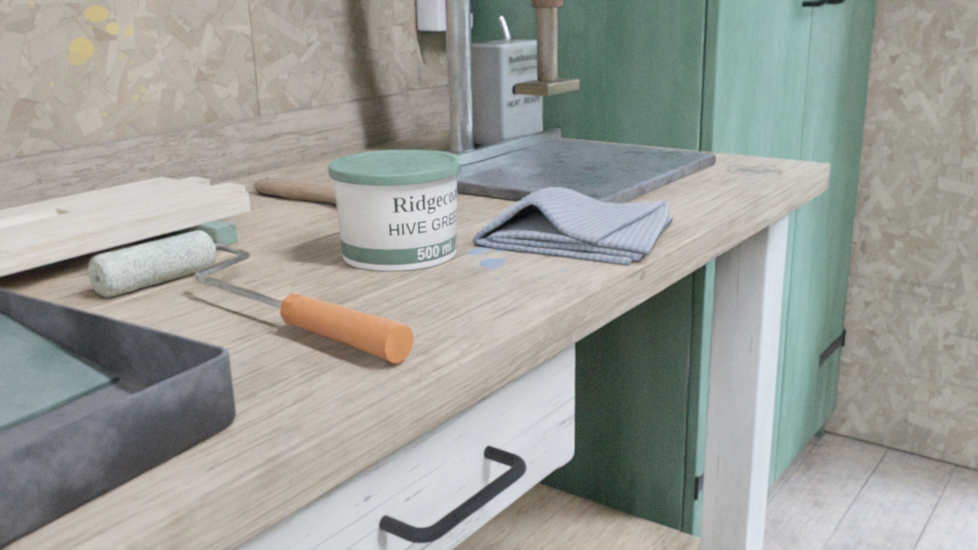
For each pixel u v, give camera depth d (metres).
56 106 1.005
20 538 0.430
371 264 0.804
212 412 0.514
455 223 0.834
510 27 1.473
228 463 0.492
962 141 1.865
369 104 1.368
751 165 1.194
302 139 1.275
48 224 0.828
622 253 0.810
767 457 1.320
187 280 0.795
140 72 1.079
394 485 0.595
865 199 2.007
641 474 1.554
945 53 1.842
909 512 1.871
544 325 0.689
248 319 0.699
